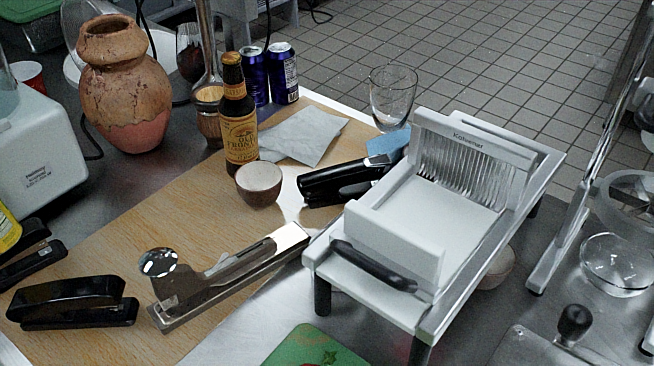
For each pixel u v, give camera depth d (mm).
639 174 720
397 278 563
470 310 747
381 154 891
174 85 1184
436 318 590
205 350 699
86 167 910
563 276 792
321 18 3498
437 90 2848
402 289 566
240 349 700
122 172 964
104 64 858
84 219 876
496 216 727
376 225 611
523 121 2639
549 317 738
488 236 682
